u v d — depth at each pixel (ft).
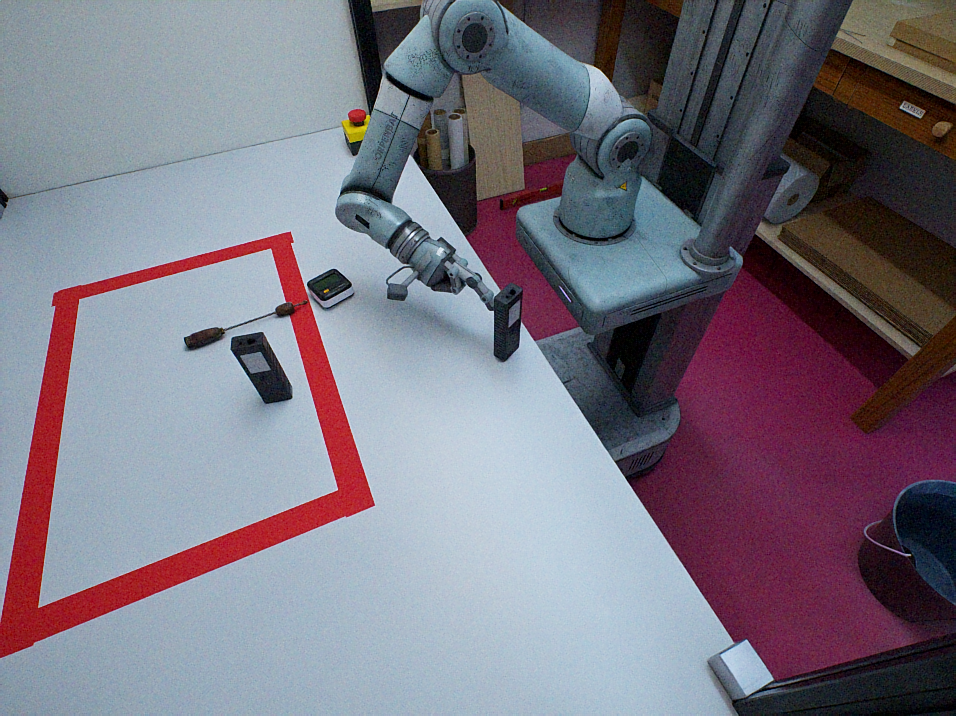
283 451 2.200
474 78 6.743
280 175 3.623
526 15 6.616
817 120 6.730
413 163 3.696
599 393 4.446
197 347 2.591
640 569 1.863
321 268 2.968
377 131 2.075
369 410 2.329
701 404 5.310
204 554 1.921
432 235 3.150
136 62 3.247
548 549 1.915
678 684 1.633
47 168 3.464
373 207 2.252
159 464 2.168
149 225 3.267
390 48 6.326
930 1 4.582
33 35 2.957
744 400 5.333
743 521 4.509
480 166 7.428
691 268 2.671
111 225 3.275
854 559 4.282
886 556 3.824
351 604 1.803
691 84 2.670
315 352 2.556
